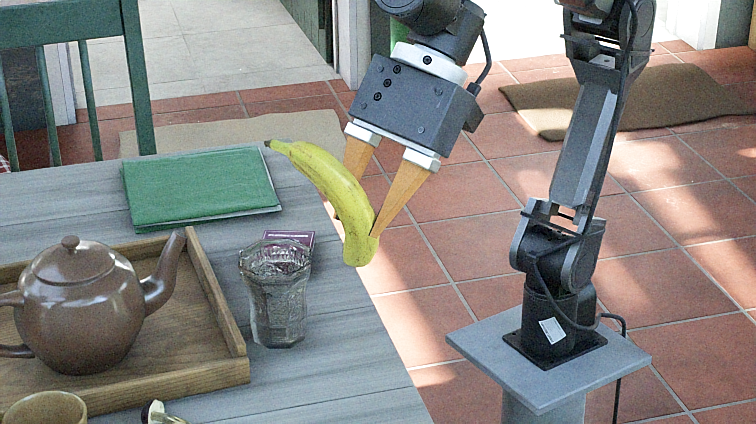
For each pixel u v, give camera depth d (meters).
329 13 4.040
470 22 1.072
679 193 3.284
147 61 4.178
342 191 1.066
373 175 3.403
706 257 2.988
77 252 1.293
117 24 2.033
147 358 1.343
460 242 3.066
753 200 3.249
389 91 1.088
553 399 1.358
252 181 1.702
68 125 3.719
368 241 1.095
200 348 1.359
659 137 3.601
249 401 1.286
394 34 3.612
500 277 2.916
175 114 3.783
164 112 3.797
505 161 3.467
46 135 3.657
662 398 2.496
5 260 1.548
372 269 2.956
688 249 3.023
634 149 3.527
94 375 1.316
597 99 1.346
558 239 1.368
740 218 3.159
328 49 4.098
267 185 1.690
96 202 1.684
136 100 2.080
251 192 1.674
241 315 1.431
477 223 3.151
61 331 1.259
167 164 1.753
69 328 1.259
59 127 3.707
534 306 1.397
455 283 2.899
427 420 1.255
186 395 1.291
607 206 3.224
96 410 1.262
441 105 1.058
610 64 1.339
